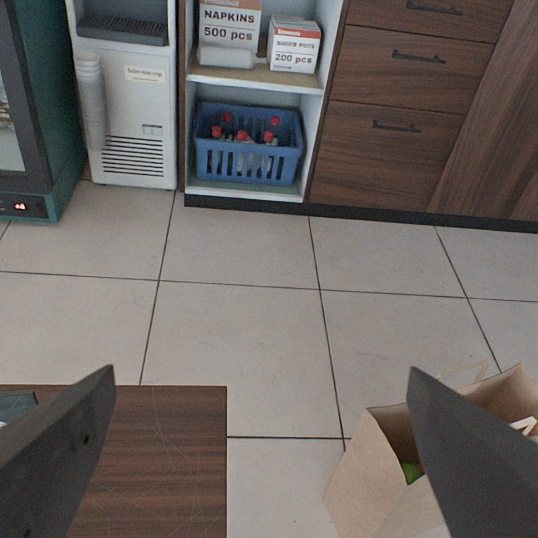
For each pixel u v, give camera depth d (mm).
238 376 1307
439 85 1500
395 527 939
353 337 1466
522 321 1621
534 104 1562
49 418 93
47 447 90
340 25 1366
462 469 96
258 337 1414
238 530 1027
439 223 1950
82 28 1419
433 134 1614
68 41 1594
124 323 1384
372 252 1779
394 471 793
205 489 352
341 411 1272
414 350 1462
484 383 942
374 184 1736
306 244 1760
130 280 1509
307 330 1460
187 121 1615
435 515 1000
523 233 2011
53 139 1512
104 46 1482
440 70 1468
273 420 1226
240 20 1579
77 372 1248
